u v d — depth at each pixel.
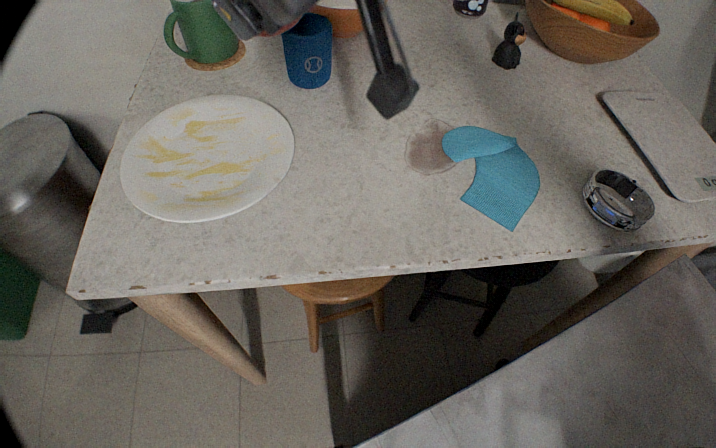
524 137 0.484
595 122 0.519
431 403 0.990
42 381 0.905
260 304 1.099
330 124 0.465
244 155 0.416
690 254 0.544
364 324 1.093
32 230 0.661
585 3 0.575
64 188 0.687
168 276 0.338
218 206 0.365
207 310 0.552
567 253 0.395
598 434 0.334
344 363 1.028
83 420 0.871
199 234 0.365
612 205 0.393
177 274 0.340
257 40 0.557
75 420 0.868
